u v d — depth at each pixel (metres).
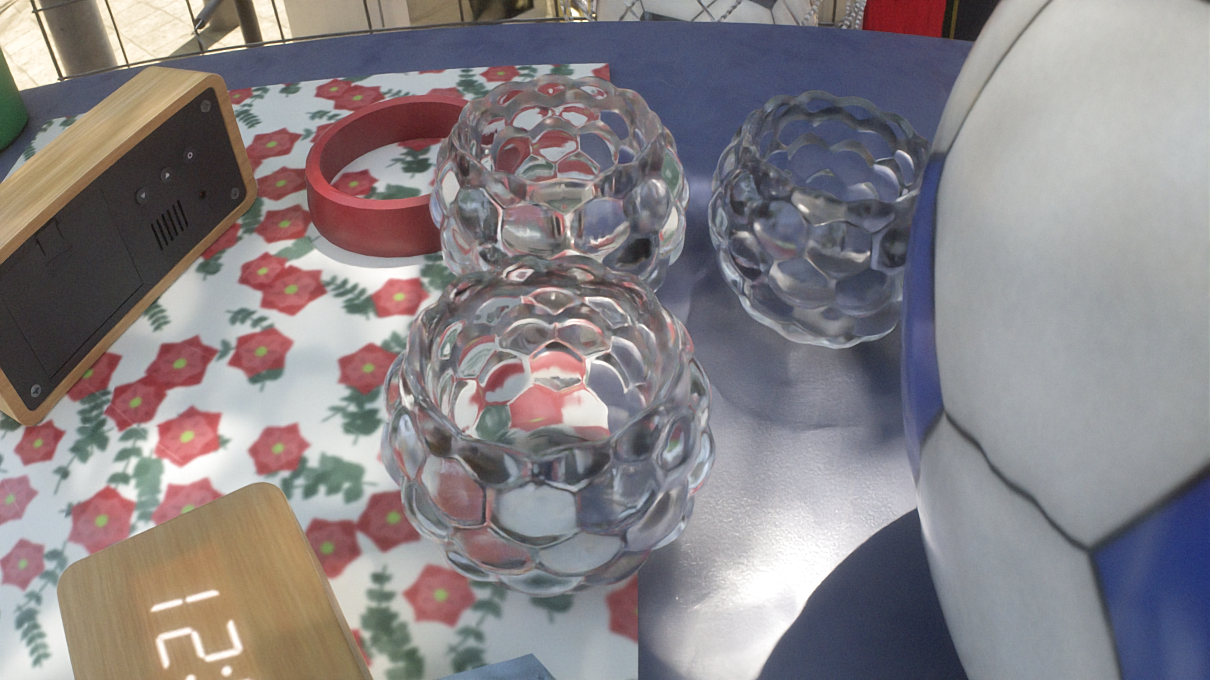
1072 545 0.095
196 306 0.344
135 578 0.215
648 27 0.465
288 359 0.318
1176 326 0.072
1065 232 0.090
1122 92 0.080
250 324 0.333
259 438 0.295
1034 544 0.105
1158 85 0.074
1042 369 0.096
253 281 0.350
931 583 0.231
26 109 0.491
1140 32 0.077
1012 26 0.112
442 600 0.248
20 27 2.774
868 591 0.233
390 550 0.261
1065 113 0.090
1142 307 0.077
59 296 0.303
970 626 0.135
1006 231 0.103
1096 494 0.088
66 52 1.650
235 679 0.194
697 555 0.250
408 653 0.238
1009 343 0.103
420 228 0.339
